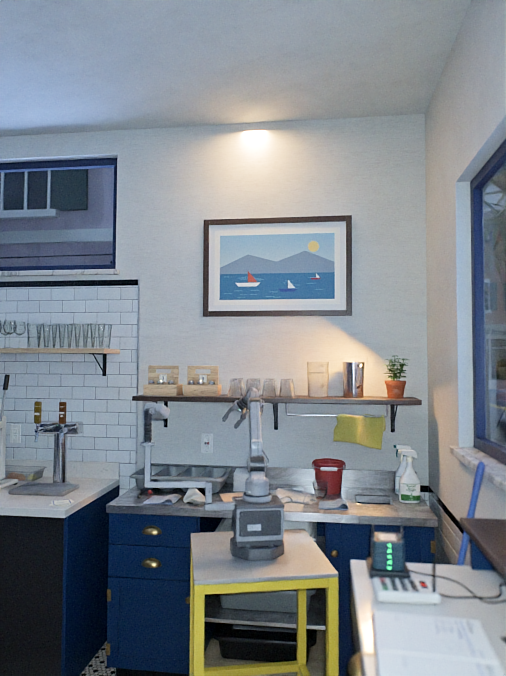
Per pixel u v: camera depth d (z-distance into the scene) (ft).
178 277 10.777
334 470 9.393
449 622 4.314
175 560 8.610
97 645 9.676
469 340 7.783
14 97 9.722
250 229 10.583
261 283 10.504
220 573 6.569
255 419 7.844
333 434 10.237
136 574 8.684
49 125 10.876
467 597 4.844
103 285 10.978
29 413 11.066
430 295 9.769
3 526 8.718
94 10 7.293
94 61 8.538
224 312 10.541
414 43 8.014
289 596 8.708
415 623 4.294
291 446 10.331
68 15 7.402
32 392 11.078
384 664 3.709
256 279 10.521
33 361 11.113
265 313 10.433
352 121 10.455
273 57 8.402
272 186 10.606
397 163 10.305
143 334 10.820
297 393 10.361
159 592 8.648
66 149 11.218
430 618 4.379
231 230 10.630
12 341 11.186
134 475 9.585
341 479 9.620
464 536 6.101
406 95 9.581
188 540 8.597
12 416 11.113
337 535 8.294
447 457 8.440
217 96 9.650
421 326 10.111
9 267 11.491
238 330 10.568
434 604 4.713
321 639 9.487
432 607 4.666
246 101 9.830
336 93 9.521
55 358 11.045
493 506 6.156
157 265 10.846
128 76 8.984
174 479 9.469
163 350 10.750
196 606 6.331
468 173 7.541
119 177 11.036
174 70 8.792
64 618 8.484
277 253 10.489
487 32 6.365
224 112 10.270
